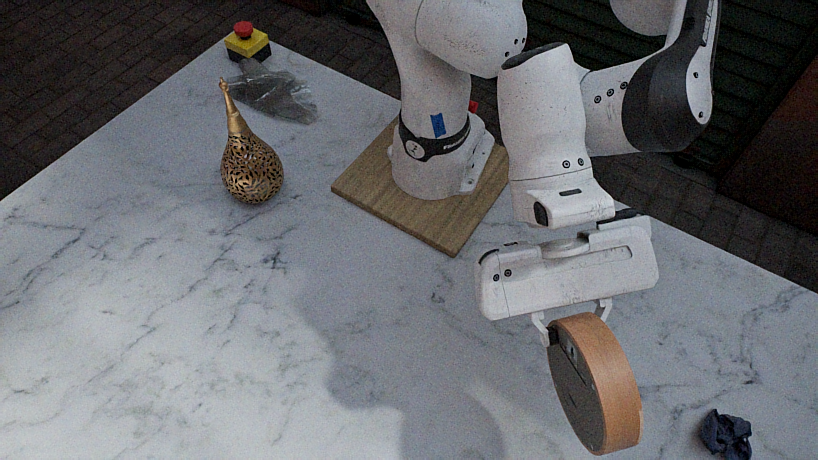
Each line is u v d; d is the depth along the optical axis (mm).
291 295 896
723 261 946
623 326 874
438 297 898
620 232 587
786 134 1837
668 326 875
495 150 1059
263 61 1225
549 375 827
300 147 1080
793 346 859
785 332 872
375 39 2660
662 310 891
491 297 588
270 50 1226
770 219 2087
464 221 963
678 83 515
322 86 1181
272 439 768
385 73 2523
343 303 889
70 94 2413
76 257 931
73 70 2501
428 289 906
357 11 2698
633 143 562
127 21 2715
